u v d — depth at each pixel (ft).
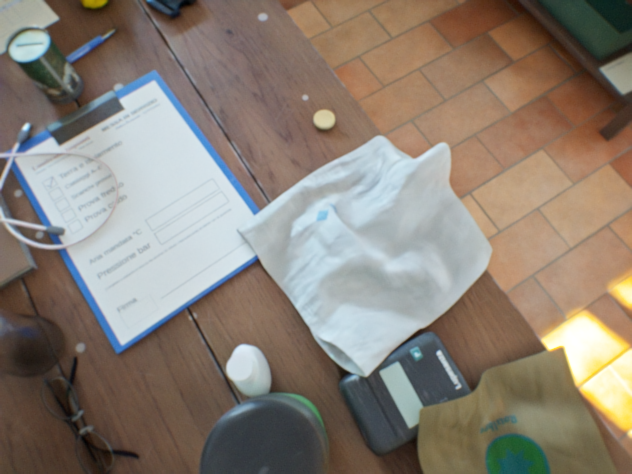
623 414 3.954
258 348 1.691
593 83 5.099
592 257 4.425
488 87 5.085
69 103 2.040
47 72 1.855
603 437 1.595
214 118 2.060
